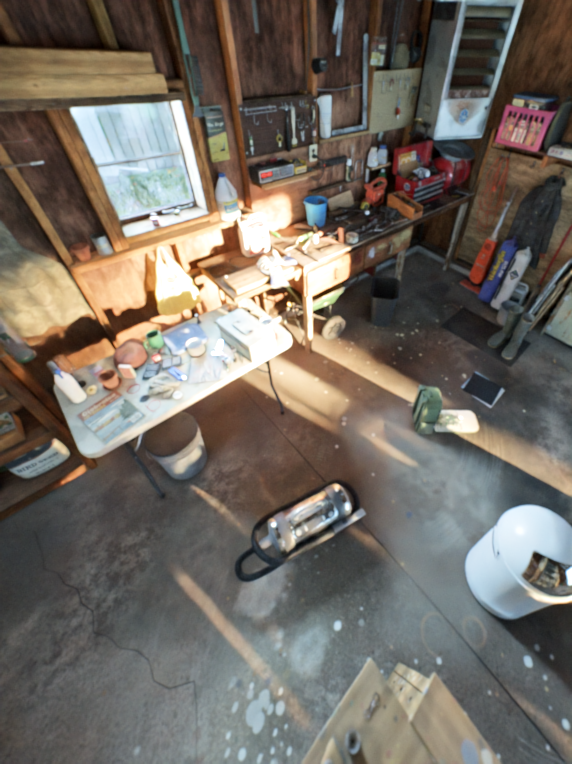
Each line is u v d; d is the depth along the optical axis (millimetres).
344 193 3107
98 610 1769
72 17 1571
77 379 1891
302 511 1830
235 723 1522
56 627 1726
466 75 2883
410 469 2364
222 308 2382
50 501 2127
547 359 3190
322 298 2917
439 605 1828
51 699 1569
